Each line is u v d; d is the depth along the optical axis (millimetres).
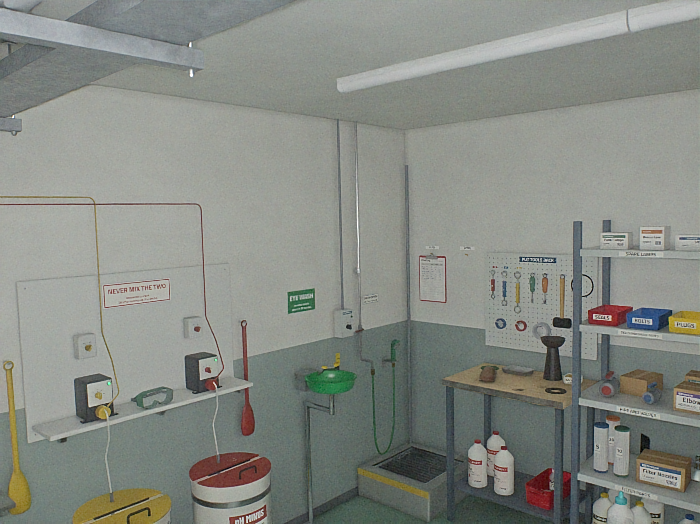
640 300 3216
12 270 2371
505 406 3824
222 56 2198
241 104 3127
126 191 2715
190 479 2743
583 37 1879
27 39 998
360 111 3425
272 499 3423
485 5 1721
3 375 2359
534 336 3578
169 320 2889
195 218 2988
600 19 1826
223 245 3117
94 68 1356
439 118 3735
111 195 2664
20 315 2390
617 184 3254
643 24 1755
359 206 3884
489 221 3807
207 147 3024
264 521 2764
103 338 2622
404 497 3695
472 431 4007
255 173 3254
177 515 2966
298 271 3512
